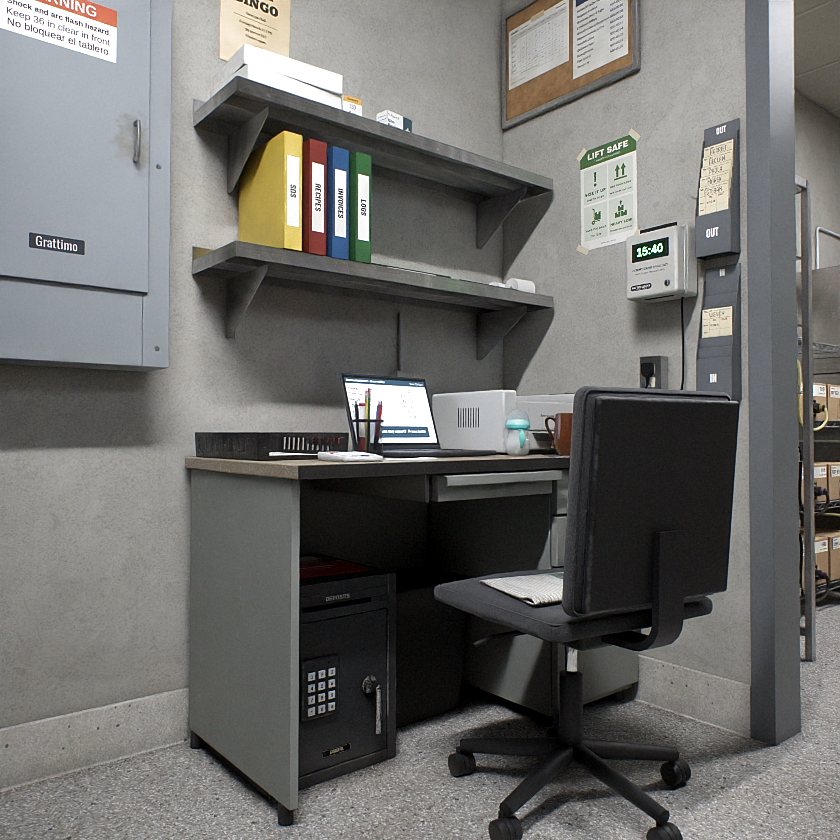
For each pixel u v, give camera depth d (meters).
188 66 1.972
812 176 4.378
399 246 2.412
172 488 1.925
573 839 1.461
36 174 1.592
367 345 2.325
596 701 2.212
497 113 2.710
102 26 1.684
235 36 2.058
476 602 1.565
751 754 1.849
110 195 1.689
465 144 2.606
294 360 2.159
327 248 1.944
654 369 2.157
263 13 2.114
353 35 2.311
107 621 1.818
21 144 1.575
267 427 2.101
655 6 2.226
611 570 1.351
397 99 2.417
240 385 2.051
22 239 1.573
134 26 1.730
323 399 2.219
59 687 1.747
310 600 1.684
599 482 1.320
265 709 1.580
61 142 1.625
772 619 1.909
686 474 1.439
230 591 1.725
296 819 1.535
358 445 1.819
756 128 1.963
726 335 1.996
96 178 1.670
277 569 1.548
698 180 2.106
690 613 1.543
